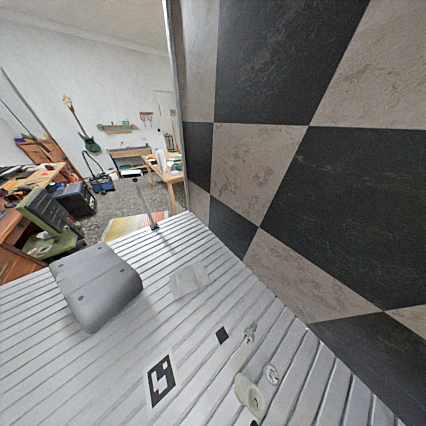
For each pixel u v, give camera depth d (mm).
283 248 392
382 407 316
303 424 299
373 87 168
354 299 284
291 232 349
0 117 2375
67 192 1862
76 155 3115
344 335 337
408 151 165
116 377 352
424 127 151
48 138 2735
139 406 323
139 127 3503
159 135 3895
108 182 2769
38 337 416
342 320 326
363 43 162
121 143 3480
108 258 525
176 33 412
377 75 163
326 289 329
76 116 2709
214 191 594
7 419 303
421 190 168
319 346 406
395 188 184
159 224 862
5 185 1454
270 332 427
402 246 199
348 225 244
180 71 467
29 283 552
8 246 912
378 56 157
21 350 393
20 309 477
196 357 382
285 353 389
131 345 402
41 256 1108
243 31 262
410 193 176
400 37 143
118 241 742
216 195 593
